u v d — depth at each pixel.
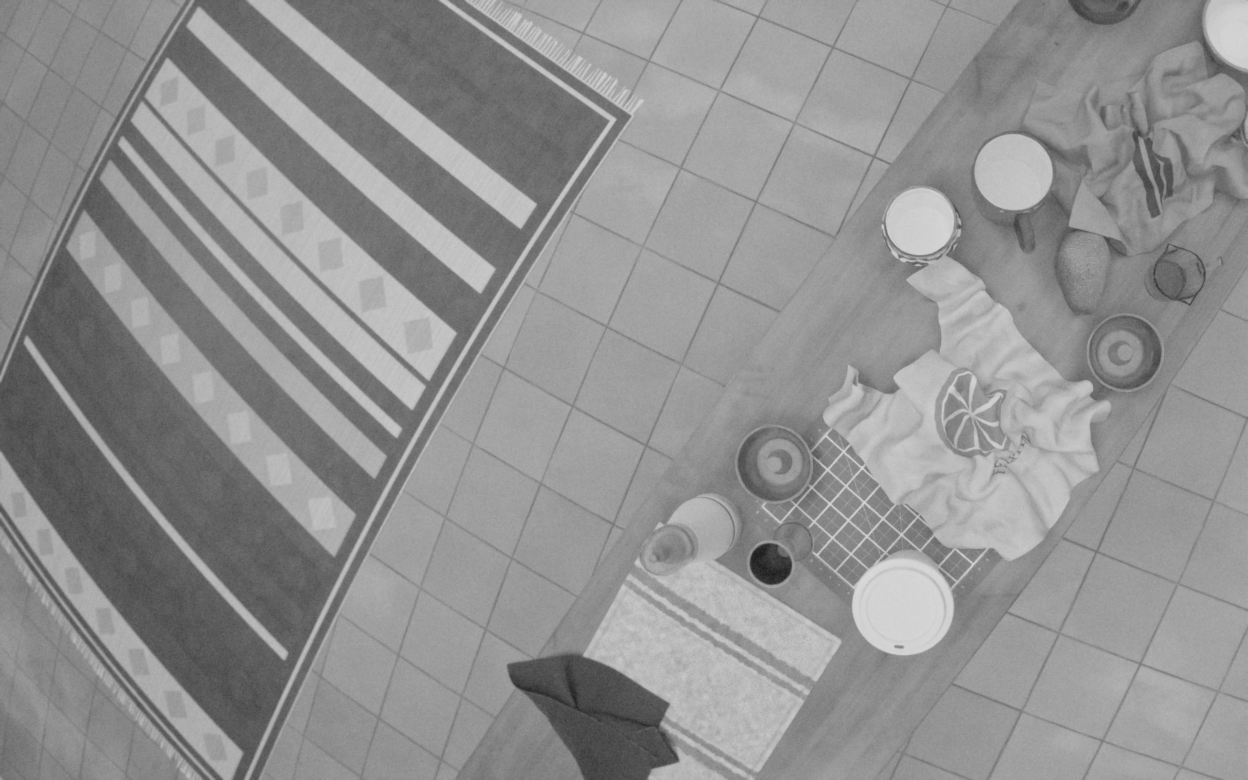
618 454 1.828
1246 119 0.918
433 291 1.866
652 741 0.815
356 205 1.892
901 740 0.839
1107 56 0.950
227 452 1.788
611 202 1.910
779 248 1.903
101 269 1.845
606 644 0.841
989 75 0.944
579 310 1.873
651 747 0.815
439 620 1.755
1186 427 1.864
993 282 0.911
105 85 1.930
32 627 1.676
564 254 1.890
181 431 1.790
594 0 1.981
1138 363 0.901
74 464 1.759
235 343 1.831
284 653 1.718
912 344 0.900
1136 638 1.794
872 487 0.875
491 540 1.789
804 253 1.902
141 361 1.813
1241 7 0.946
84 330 1.818
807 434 0.882
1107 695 1.774
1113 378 0.890
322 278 1.863
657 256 1.895
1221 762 1.752
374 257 1.874
